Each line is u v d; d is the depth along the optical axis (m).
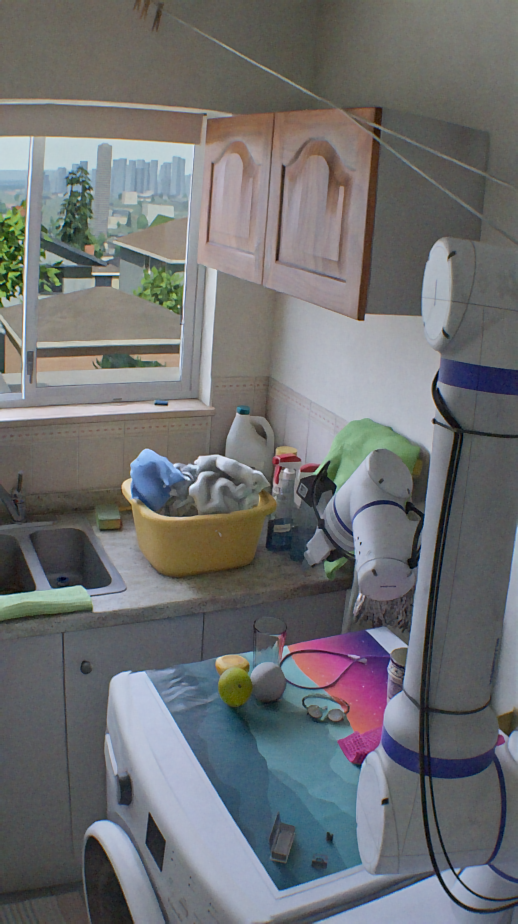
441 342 0.881
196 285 2.622
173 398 2.697
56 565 2.438
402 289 1.670
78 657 2.023
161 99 2.135
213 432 2.684
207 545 2.181
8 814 2.067
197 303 2.634
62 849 2.183
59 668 2.008
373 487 1.404
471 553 0.906
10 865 2.120
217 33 2.139
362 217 1.597
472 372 0.874
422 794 0.924
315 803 1.335
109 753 1.604
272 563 2.328
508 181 1.618
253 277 2.070
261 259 2.022
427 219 1.647
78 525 2.439
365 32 2.038
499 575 0.918
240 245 2.145
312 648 1.810
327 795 1.357
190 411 2.606
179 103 2.161
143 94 2.108
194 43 2.121
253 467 2.560
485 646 0.933
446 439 0.908
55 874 2.274
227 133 2.161
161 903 1.338
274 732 1.516
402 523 1.373
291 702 1.613
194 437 2.659
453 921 1.090
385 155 1.558
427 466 1.970
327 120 1.684
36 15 1.900
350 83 2.135
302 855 1.215
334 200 1.689
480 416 0.877
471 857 0.977
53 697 2.024
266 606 2.237
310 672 1.721
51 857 2.174
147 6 1.825
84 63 2.007
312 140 1.762
